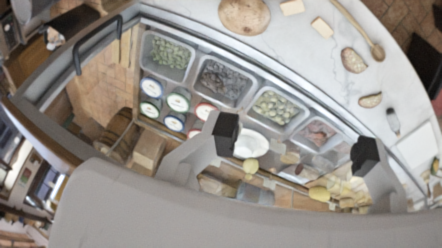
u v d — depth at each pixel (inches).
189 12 15.75
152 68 23.52
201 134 3.46
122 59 43.53
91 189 2.47
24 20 25.64
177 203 2.31
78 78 87.22
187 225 2.11
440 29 15.19
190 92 28.25
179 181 2.84
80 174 2.65
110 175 2.63
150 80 25.72
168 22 16.75
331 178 33.80
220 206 2.26
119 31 13.06
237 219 2.11
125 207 2.29
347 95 17.27
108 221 2.15
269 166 38.61
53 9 51.08
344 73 15.56
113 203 2.32
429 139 14.43
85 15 47.37
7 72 41.94
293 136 26.13
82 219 2.14
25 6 21.71
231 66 19.76
